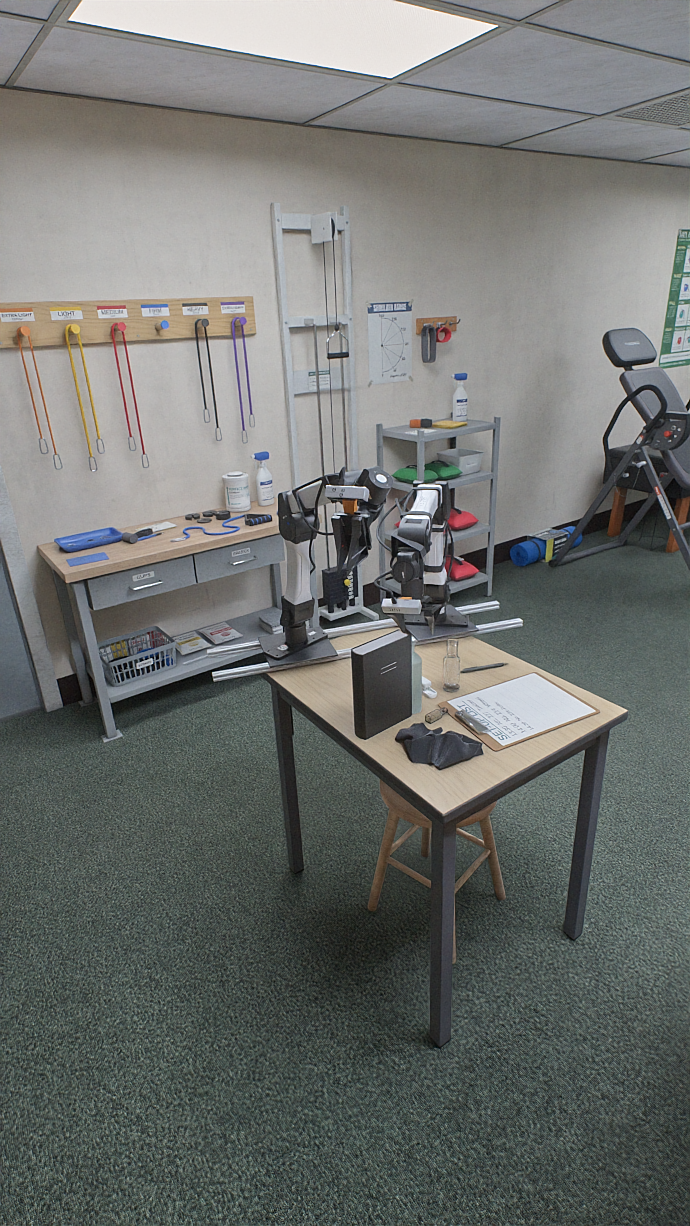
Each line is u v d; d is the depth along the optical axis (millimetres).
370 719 1522
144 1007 1778
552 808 2398
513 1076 1579
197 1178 1426
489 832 1922
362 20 1971
